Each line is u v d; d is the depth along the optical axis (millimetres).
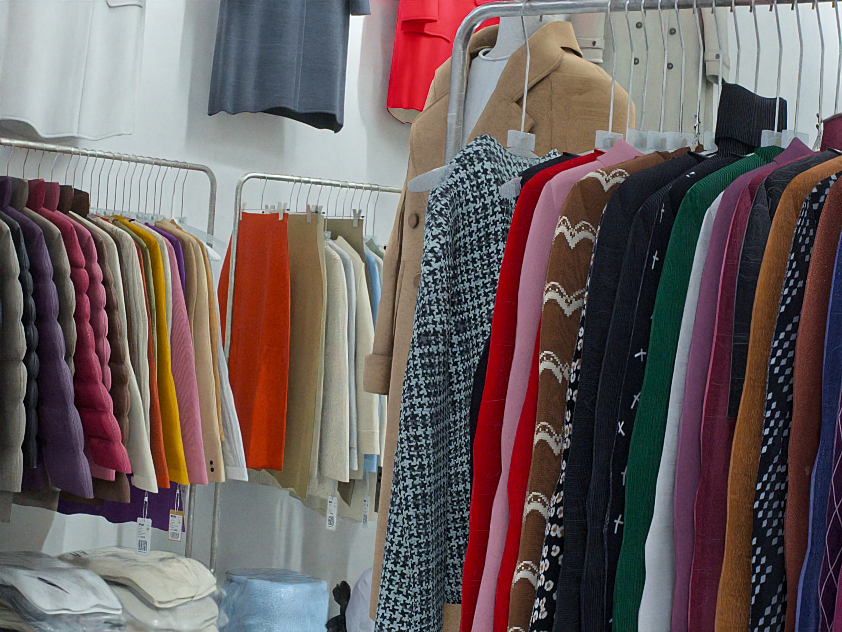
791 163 2058
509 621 2115
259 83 6340
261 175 6220
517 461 2146
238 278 6337
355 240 6265
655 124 7266
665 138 2354
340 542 6990
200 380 5708
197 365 5719
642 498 2045
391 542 2376
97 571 5821
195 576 5863
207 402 5691
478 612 2149
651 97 7273
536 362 2162
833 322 1934
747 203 2041
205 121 6431
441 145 3793
